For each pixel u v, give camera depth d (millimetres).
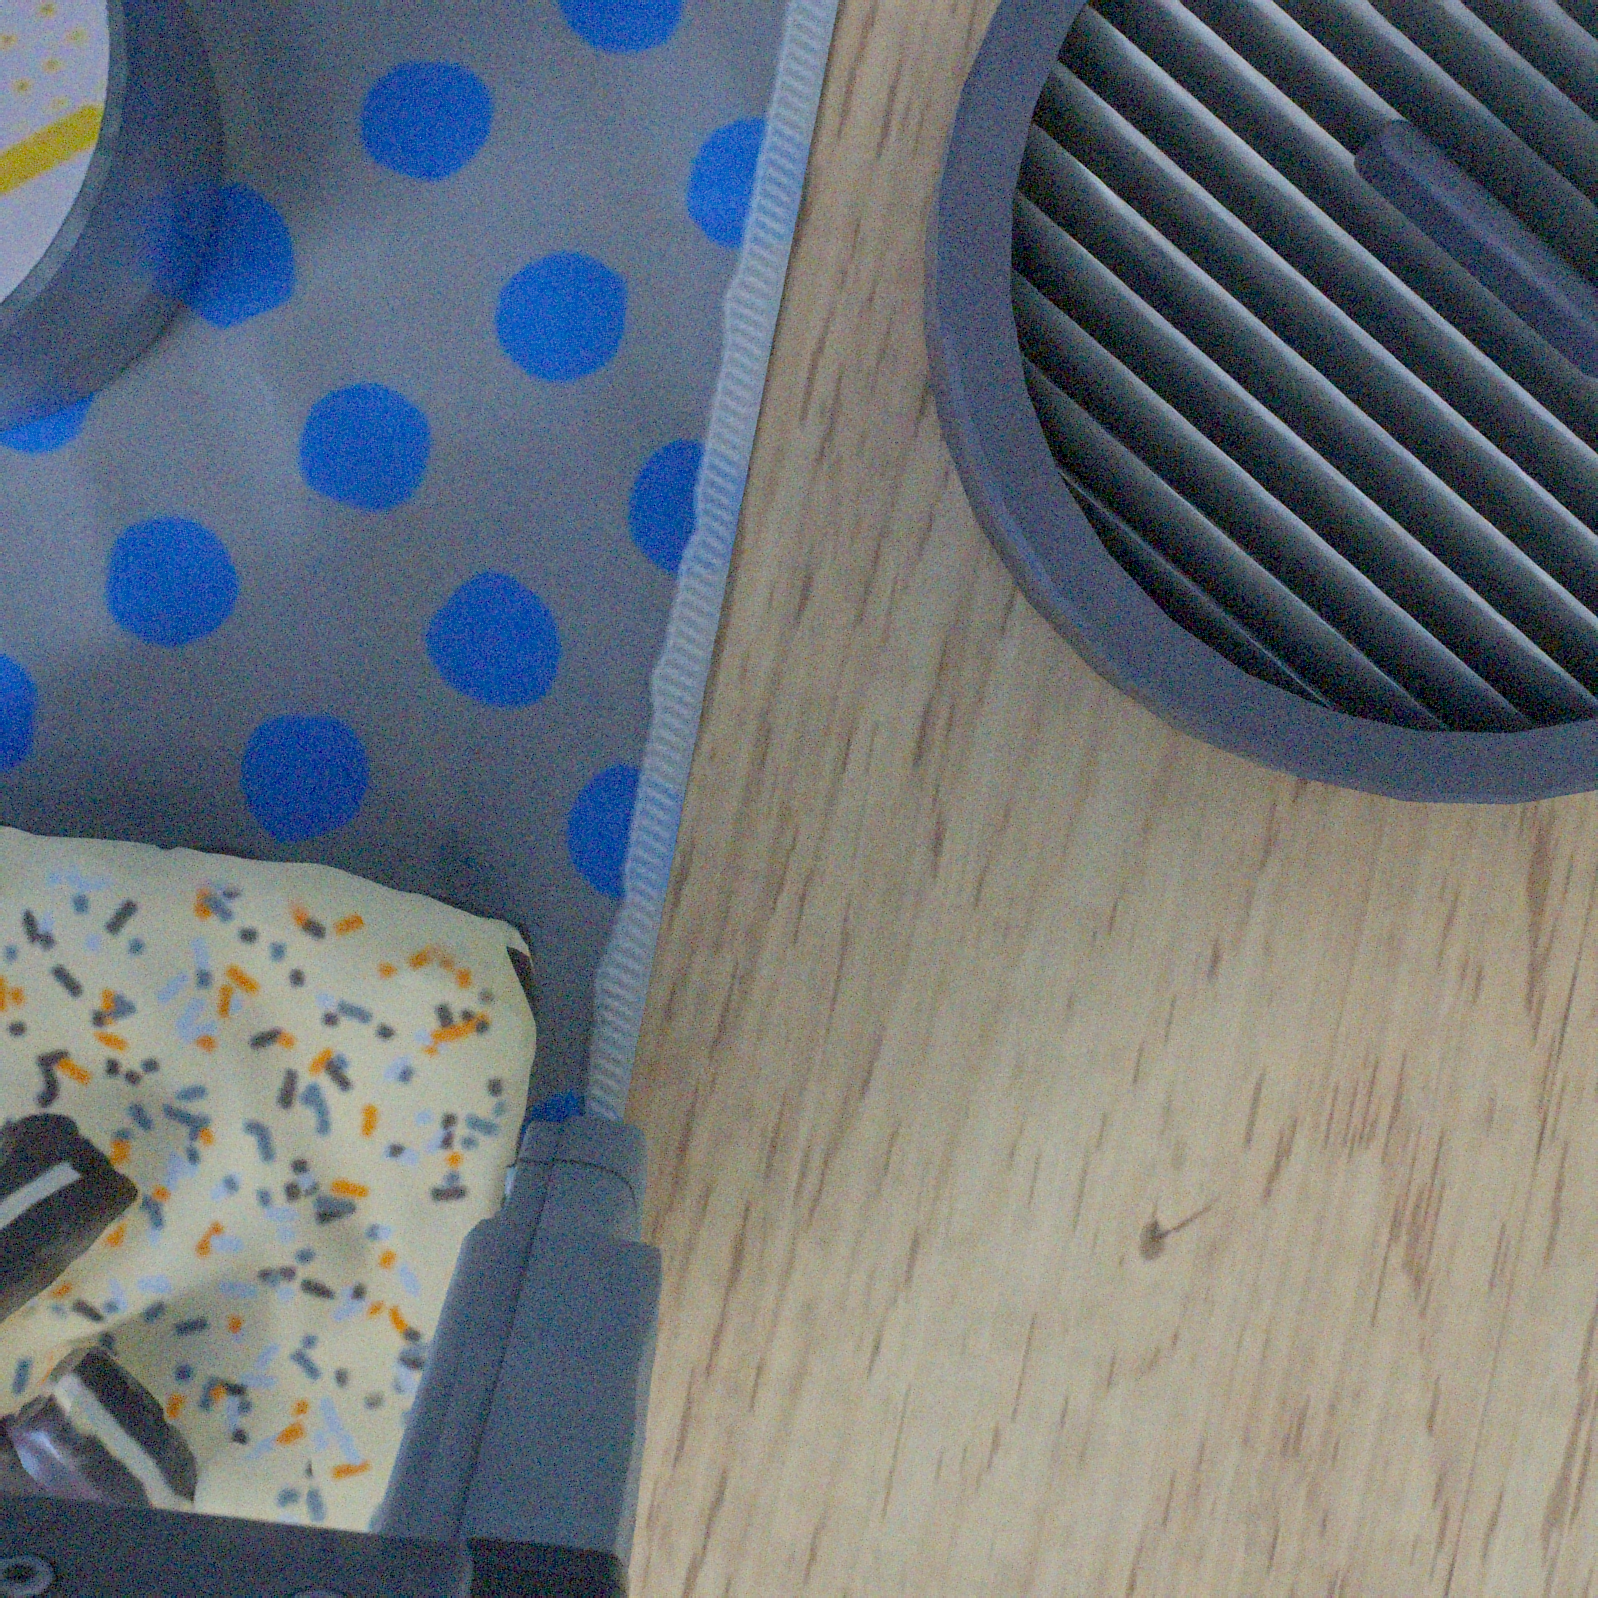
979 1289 285
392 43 276
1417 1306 286
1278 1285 286
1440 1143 285
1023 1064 284
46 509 278
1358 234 272
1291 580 277
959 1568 287
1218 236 265
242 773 280
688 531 279
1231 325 265
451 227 277
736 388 279
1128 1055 284
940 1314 285
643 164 277
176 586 279
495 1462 191
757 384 279
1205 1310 286
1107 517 261
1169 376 271
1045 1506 287
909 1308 285
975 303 256
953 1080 284
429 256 277
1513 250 245
